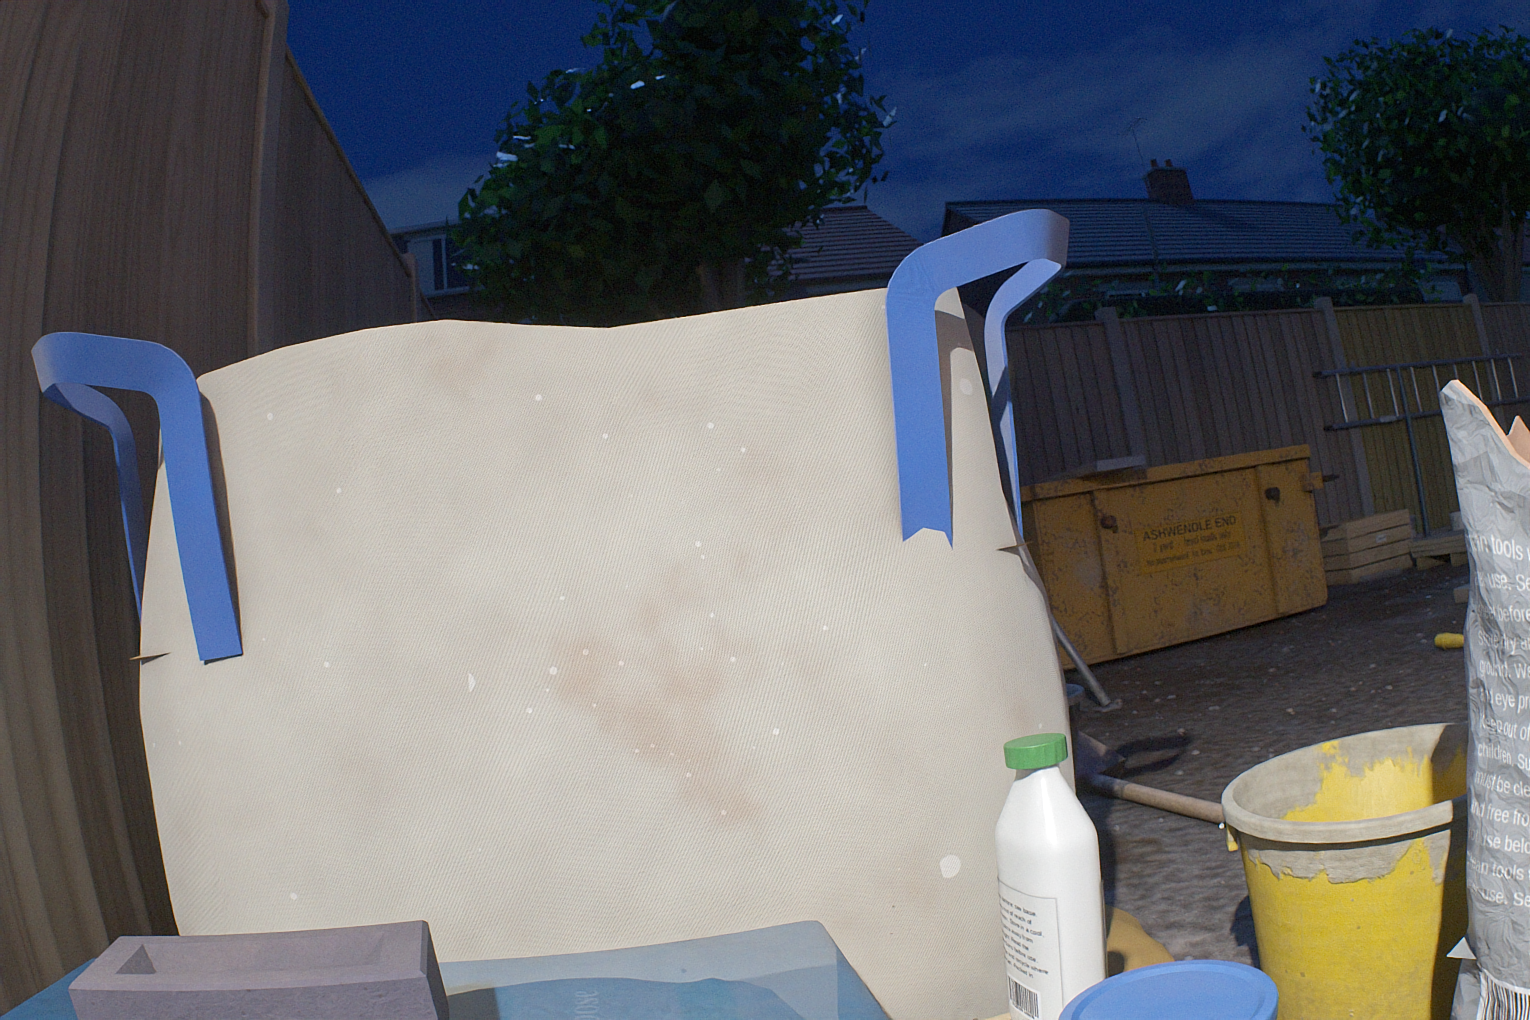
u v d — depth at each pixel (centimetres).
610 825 72.1
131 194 106.5
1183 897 118.3
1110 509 392.5
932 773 76.9
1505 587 41.5
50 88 82.0
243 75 151.8
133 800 90.9
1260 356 564.1
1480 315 602.9
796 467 82.0
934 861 75.6
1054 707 83.3
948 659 79.2
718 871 72.7
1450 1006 58.4
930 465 81.9
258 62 160.3
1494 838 41.0
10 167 74.5
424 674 73.3
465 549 76.0
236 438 76.4
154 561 76.1
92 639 88.6
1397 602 362.9
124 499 82.1
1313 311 575.8
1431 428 580.5
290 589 74.3
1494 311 610.2
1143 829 155.3
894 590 79.5
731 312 82.2
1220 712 239.8
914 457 81.6
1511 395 600.8
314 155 206.2
